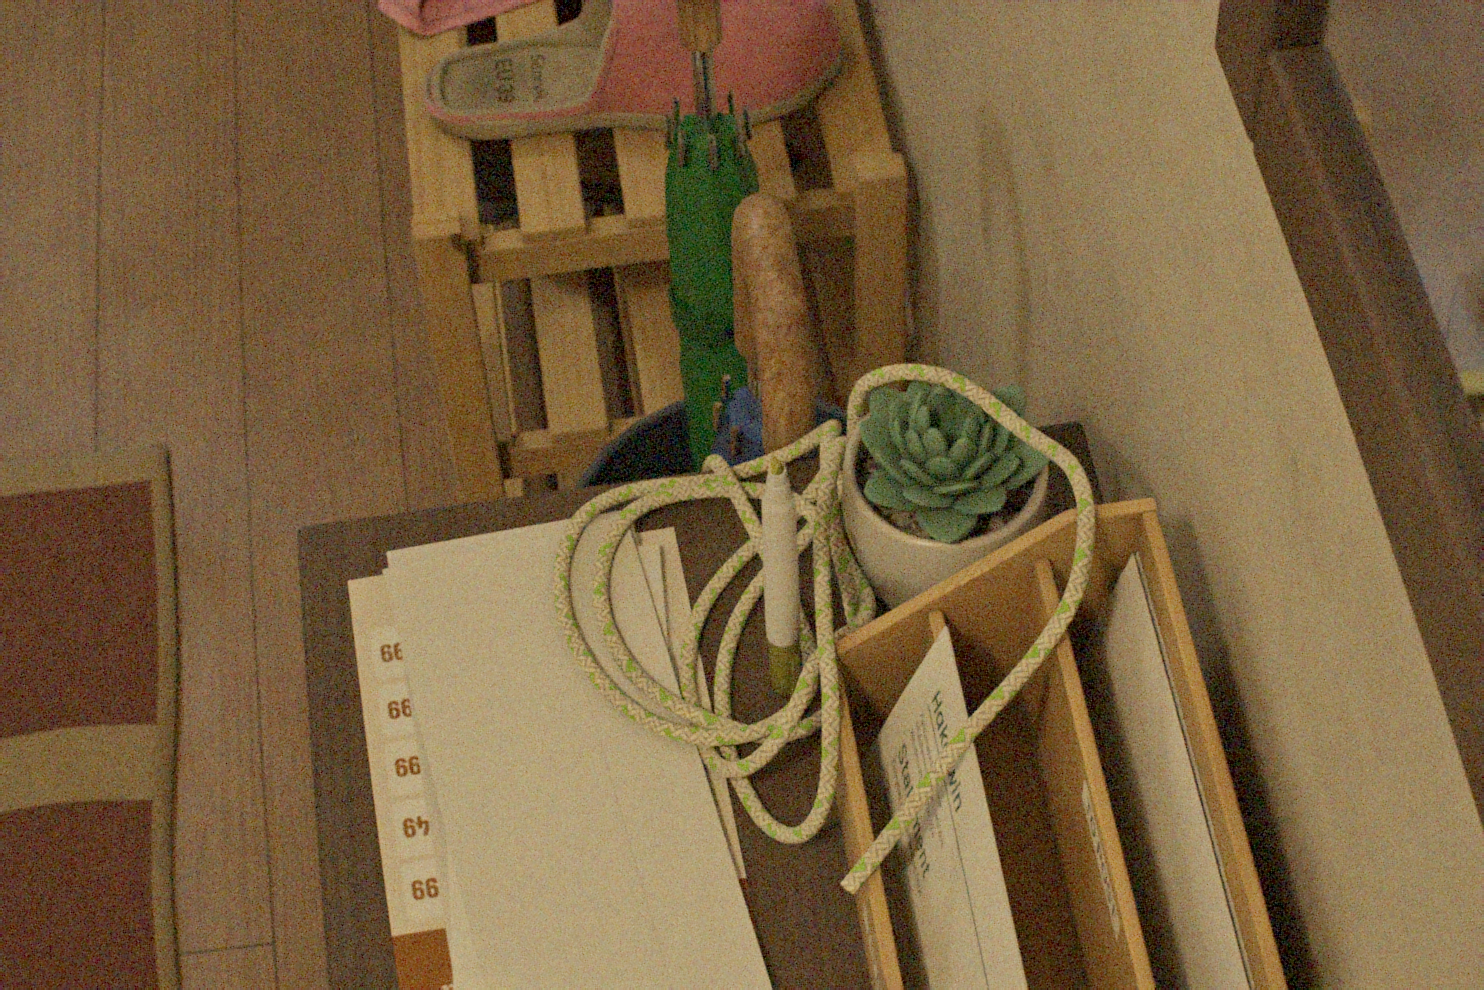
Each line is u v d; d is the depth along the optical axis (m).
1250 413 0.957
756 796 1.095
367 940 1.067
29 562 2.162
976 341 1.570
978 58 1.424
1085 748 0.982
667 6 1.704
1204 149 0.969
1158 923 1.001
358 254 2.355
